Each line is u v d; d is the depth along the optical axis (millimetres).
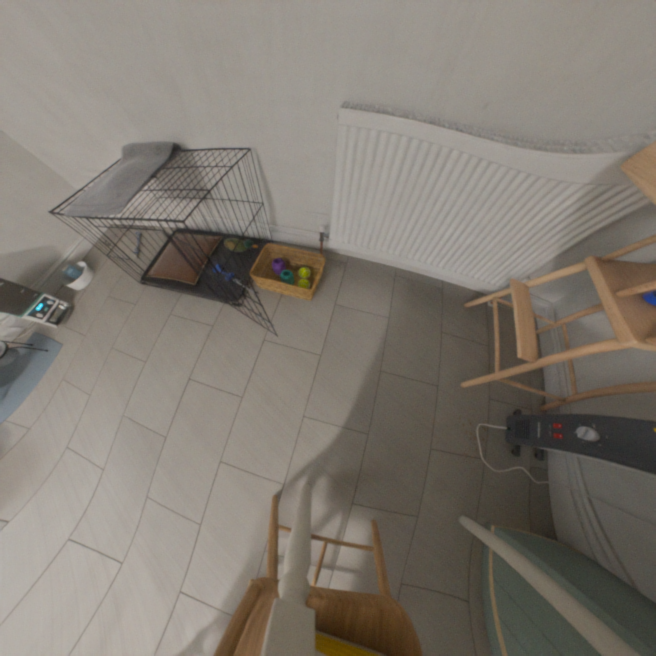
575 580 458
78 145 808
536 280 672
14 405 855
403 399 902
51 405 859
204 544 681
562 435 524
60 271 1121
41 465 758
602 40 361
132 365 949
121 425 842
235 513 734
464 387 909
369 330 1021
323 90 488
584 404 701
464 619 589
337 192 731
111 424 840
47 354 963
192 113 603
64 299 1112
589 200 455
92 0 477
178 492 752
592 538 602
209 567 648
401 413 880
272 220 1096
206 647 565
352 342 998
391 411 884
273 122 611
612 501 589
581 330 773
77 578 627
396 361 964
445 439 836
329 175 779
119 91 589
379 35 380
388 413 881
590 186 434
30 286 1012
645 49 368
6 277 938
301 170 785
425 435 845
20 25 568
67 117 717
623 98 399
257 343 995
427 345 993
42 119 761
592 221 493
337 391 915
